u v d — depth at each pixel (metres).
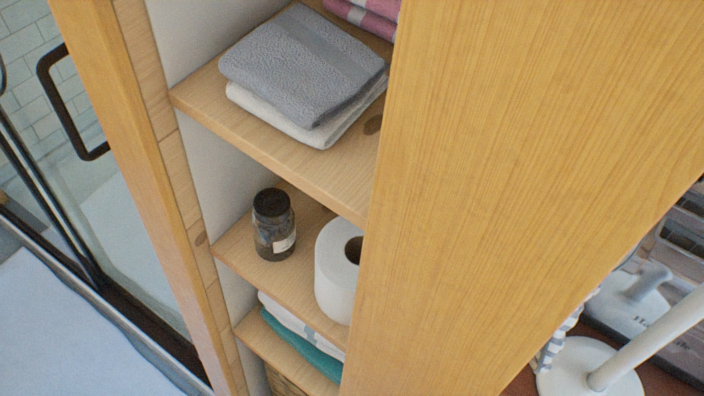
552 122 0.223
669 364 0.736
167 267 0.812
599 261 0.258
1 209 1.735
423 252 0.344
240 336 1.011
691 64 0.178
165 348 1.554
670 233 0.682
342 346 0.712
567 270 0.275
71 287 1.747
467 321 0.366
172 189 0.643
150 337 1.552
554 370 0.733
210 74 0.558
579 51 0.197
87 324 1.662
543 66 0.210
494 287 0.323
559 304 0.296
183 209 0.682
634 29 0.181
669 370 0.743
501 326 0.345
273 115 0.505
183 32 0.520
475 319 0.359
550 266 0.281
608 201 0.232
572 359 0.742
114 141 0.594
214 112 0.530
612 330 0.757
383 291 0.412
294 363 0.989
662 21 0.174
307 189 0.499
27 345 1.625
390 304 0.419
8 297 1.703
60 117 0.597
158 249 0.776
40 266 1.755
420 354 0.445
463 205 0.291
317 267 0.670
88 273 1.540
